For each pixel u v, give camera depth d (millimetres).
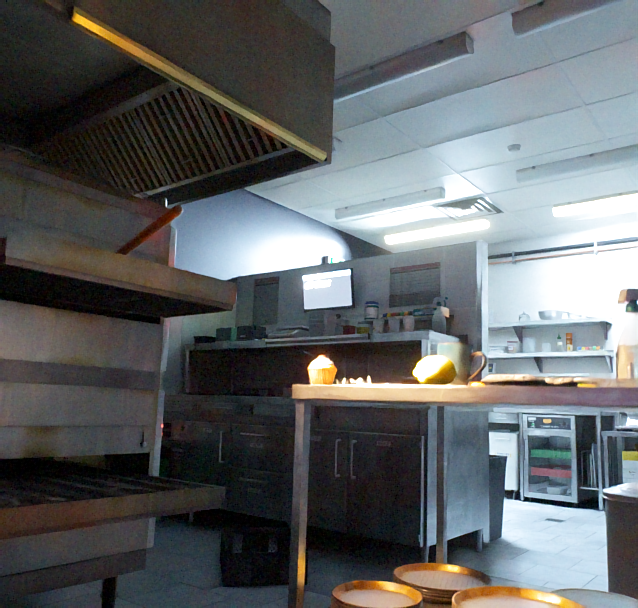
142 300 2064
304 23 2872
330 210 6211
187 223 5096
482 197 5672
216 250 5339
